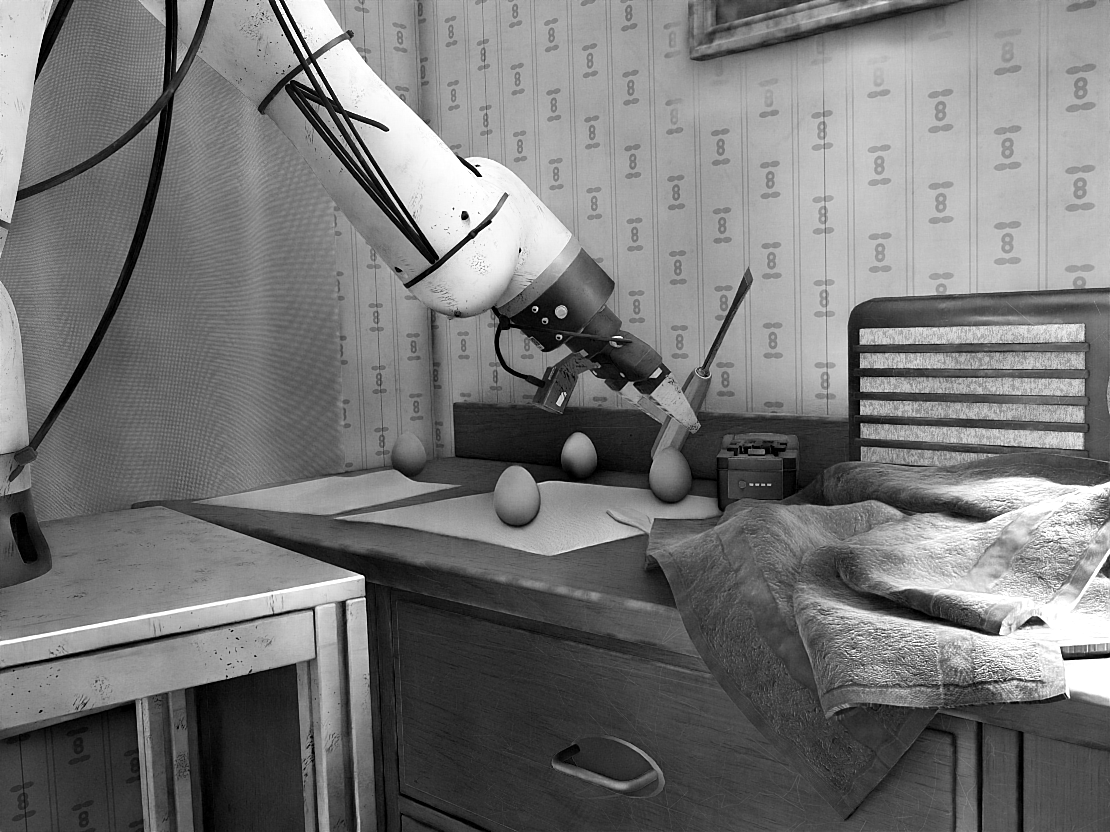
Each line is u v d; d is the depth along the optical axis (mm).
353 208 895
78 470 1249
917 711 588
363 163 827
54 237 1214
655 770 751
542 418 1452
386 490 1273
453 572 864
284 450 1409
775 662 649
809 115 1193
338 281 1539
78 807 1299
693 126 1299
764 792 692
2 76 632
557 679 813
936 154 1099
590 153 1414
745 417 1230
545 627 823
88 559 887
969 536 692
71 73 1223
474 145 1563
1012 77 1041
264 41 839
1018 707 561
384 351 1600
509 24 1495
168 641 713
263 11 831
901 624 612
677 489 1104
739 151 1258
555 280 1042
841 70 1162
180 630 716
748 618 672
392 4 1590
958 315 842
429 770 929
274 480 1393
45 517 1190
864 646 597
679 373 1344
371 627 976
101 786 1318
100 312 1254
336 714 787
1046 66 1019
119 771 1334
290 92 848
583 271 1051
